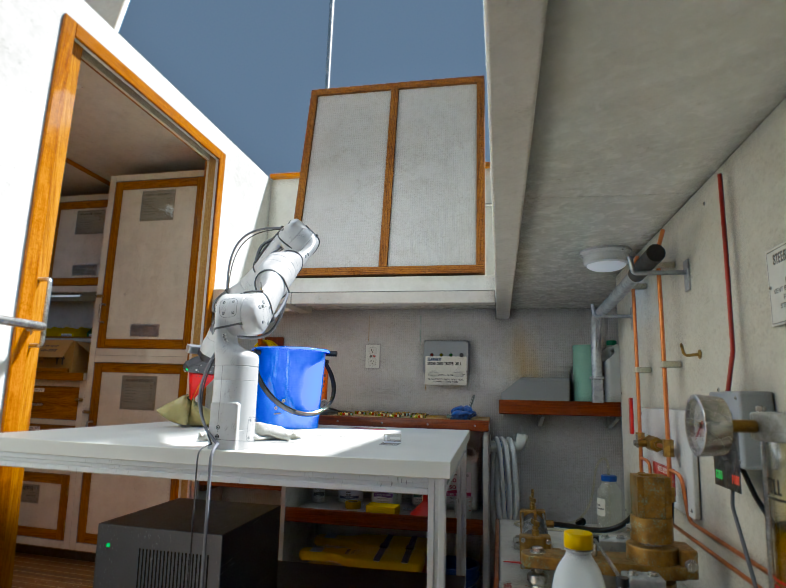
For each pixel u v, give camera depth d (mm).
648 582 823
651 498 944
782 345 738
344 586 1722
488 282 2130
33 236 1564
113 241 2787
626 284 1283
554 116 801
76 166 2918
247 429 1130
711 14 572
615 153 915
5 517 1455
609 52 646
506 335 2543
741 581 858
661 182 1030
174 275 2688
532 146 900
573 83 714
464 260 2191
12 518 1508
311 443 1302
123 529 1377
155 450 1115
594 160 945
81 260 3082
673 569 903
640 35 613
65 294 3116
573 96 745
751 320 832
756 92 716
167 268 2702
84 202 3145
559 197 1125
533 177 1027
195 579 1322
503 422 2477
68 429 1459
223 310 1156
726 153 898
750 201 830
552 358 2485
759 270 804
